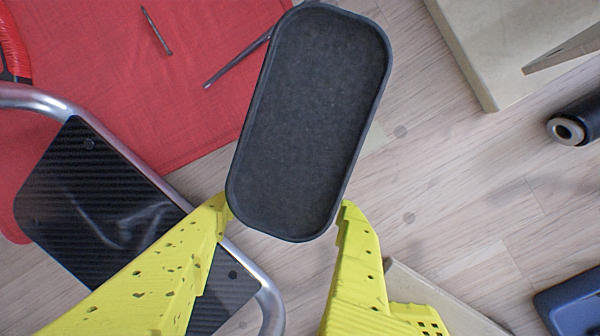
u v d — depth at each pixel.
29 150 0.251
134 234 0.227
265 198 0.081
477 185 0.223
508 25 0.190
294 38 0.074
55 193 0.227
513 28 0.190
